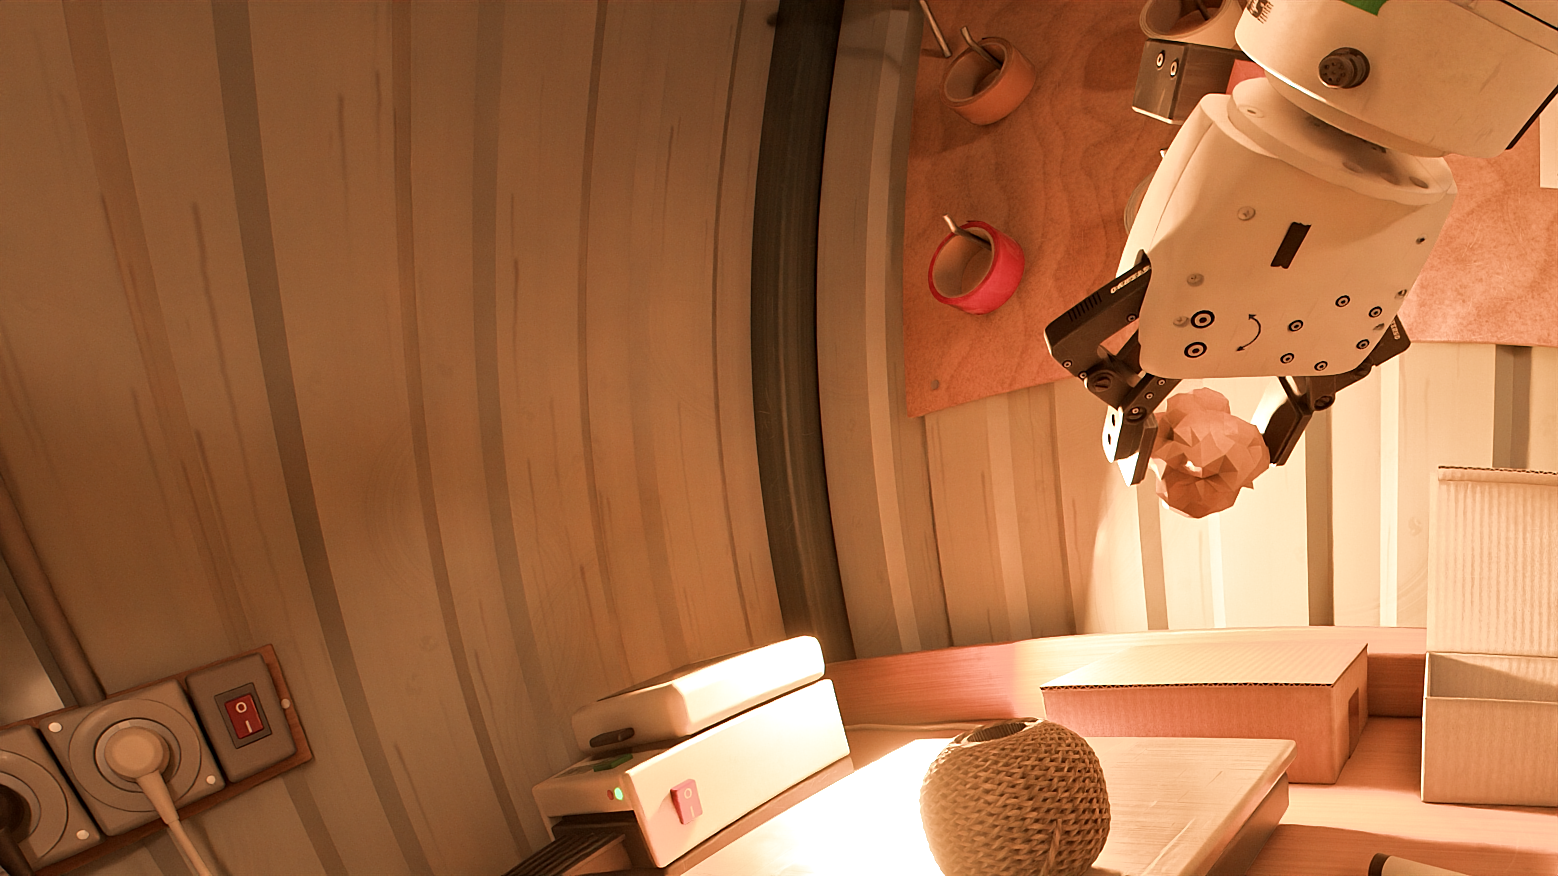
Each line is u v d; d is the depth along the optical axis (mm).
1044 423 613
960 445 611
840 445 605
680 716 327
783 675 424
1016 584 705
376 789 178
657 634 488
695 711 338
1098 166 439
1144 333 178
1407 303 515
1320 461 622
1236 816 321
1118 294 166
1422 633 617
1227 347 194
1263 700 471
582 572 363
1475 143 118
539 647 332
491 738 299
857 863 272
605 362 302
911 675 676
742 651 432
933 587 716
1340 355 223
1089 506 647
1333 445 617
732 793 382
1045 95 383
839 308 510
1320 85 97
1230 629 632
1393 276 186
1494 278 495
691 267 339
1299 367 222
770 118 309
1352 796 480
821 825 313
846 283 493
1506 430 591
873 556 680
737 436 521
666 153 221
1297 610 693
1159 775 364
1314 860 395
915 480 646
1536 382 566
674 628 505
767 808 420
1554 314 507
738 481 546
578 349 259
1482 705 433
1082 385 579
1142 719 487
